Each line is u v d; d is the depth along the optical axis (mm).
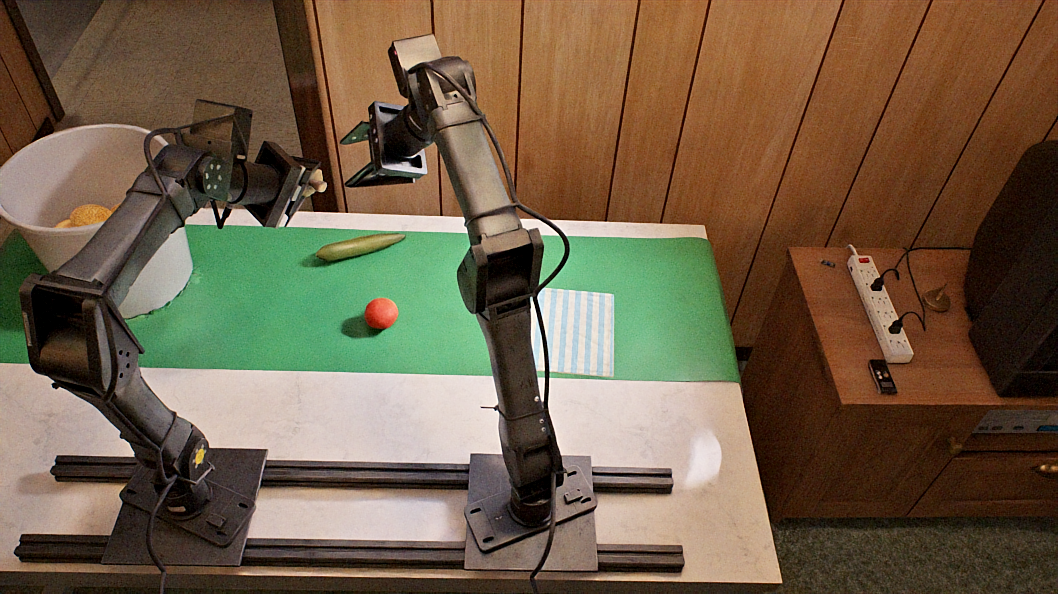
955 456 1854
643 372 1425
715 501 1262
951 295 1891
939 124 1844
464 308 1504
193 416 1318
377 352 1424
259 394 1353
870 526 2102
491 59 1689
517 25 1634
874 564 2031
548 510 1160
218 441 1289
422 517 1219
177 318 1452
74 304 867
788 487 1984
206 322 1450
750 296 2254
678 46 1680
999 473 1920
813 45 1687
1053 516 2148
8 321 1427
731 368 1436
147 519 1156
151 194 928
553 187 1946
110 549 1123
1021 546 2085
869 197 2000
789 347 1988
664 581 1173
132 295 1401
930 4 1629
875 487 1939
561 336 1467
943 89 1776
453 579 1162
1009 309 1651
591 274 1580
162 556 1120
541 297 1529
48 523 1182
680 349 1463
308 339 1436
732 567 1191
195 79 3300
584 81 1734
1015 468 1891
